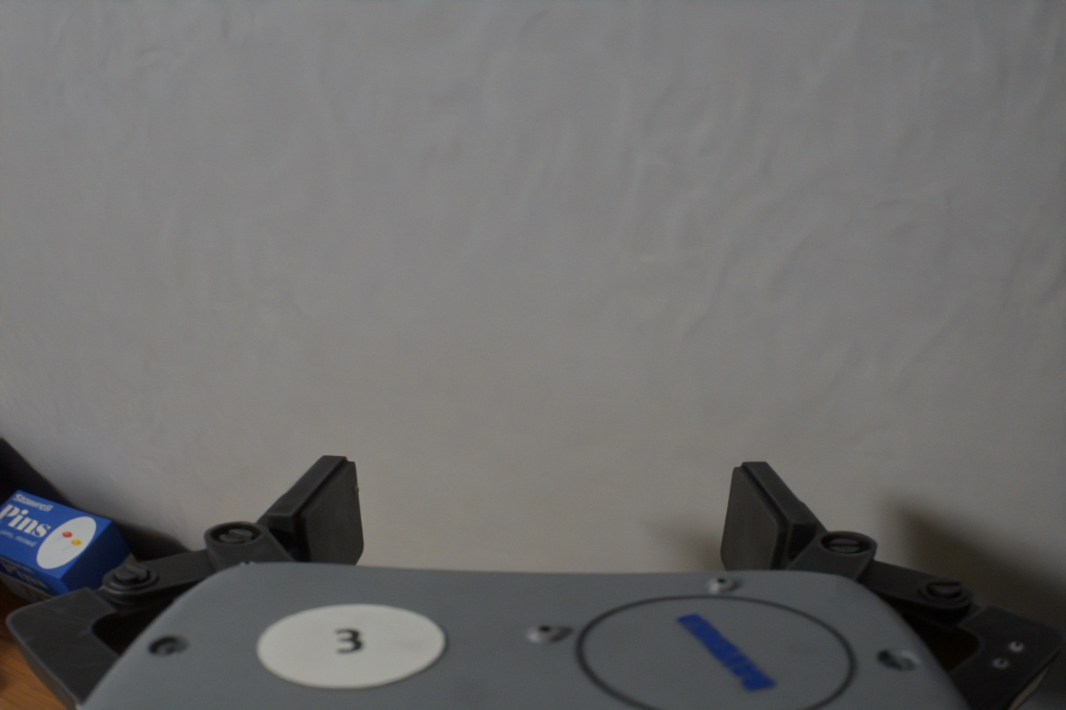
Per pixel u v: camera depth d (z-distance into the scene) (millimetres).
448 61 156
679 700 60
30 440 318
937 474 188
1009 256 146
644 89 149
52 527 295
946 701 56
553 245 179
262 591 86
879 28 125
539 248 180
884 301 163
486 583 92
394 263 194
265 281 210
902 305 162
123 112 186
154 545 339
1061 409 164
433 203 180
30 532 289
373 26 154
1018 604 212
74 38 173
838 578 91
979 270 150
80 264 228
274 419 246
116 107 185
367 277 199
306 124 175
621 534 235
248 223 199
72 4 165
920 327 164
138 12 164
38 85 186
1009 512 189
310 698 60
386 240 190
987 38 117
